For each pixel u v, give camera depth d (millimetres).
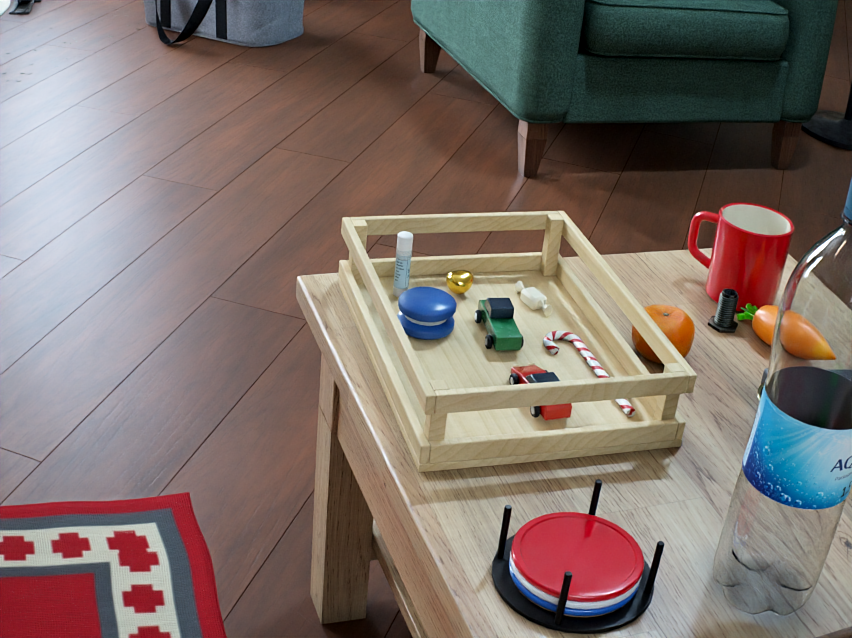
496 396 992
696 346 1234
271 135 2792
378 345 1130
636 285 1340
